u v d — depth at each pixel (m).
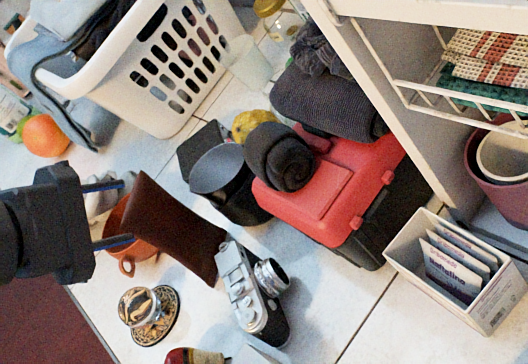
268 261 0.634
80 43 0.992
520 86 0.342
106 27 1.000
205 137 0.870
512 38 0.361
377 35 0.384
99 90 0.865
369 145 0.528
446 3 0.266
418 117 0.442
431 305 0.543
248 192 0.689
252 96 0.919
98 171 1.098
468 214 0.539
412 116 0.437
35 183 0.542
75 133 1.065
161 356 0.724
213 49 1.011
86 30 1.004
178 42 0.916
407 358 0.529
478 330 0.484
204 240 0.721
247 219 0.717
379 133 0.498
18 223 0.481
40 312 2.711
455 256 0.500
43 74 0.932
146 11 0.836
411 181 0.568
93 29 1.015
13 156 1.410
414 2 0.282
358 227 0.519
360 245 0.550
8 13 2.834
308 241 0.680
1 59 1.479
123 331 0.795
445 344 0.515
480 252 0.483
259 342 0.642
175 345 0.719
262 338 0.596
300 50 0.535
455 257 0.500
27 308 2.801
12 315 2.850
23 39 1.173
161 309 0.766
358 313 0.586
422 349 0.525
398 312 0.560
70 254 0.518
